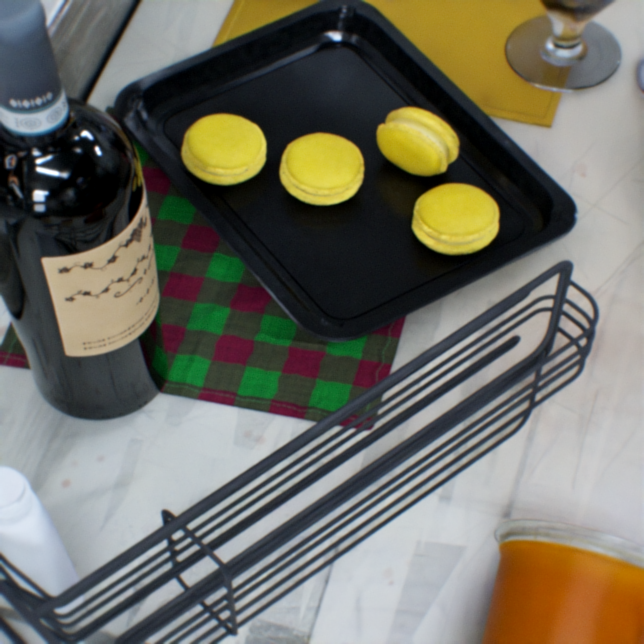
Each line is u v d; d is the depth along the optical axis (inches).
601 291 38.40
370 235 39.14
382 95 41.48
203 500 30.65
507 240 39.03
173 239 39.21
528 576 31.44
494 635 31.47
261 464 31.06
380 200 39.69
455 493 35.55
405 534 35.02
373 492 32.75
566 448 36.14
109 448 36.19
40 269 30.44
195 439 36.30
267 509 34.19
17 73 26.86
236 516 33.08
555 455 36.04
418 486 34.25
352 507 32.57
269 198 39.75
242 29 42.82
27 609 29.35
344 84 41.68
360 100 41.39
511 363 37.34
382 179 40.04
